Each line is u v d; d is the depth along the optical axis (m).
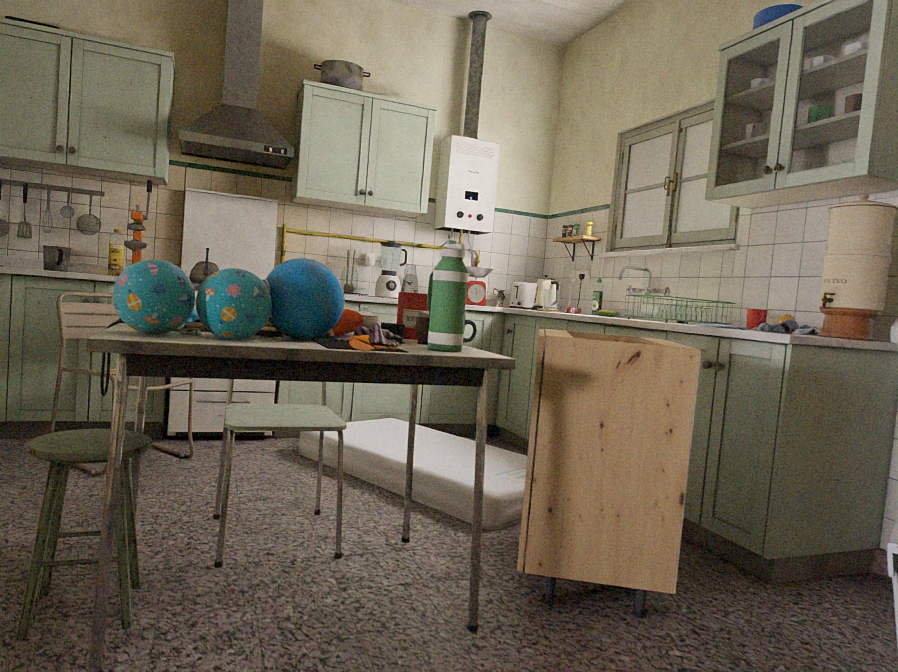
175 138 3.884
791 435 2.163
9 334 3.163
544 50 4.742
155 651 1.513
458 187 4.326
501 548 2.332
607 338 2.402
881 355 2.295
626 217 4.032
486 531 2.494
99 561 1.384
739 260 3.092
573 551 1.874
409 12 4.346
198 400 3.468
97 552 2.019
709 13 3.388
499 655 1.620
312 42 4.130
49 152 3.398
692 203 3.487
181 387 3.431
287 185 4.142
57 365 3.254
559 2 4.116
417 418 3.993
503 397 4.116
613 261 4.049
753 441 2.257
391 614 1.783
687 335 2.584
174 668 1.454
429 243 4.533
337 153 3.955
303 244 4.211
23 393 3.209
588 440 1.853
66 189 3.684
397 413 3.950
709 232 3.334
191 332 1.576
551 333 2.045
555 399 1.860
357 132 3.989
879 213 2.247
